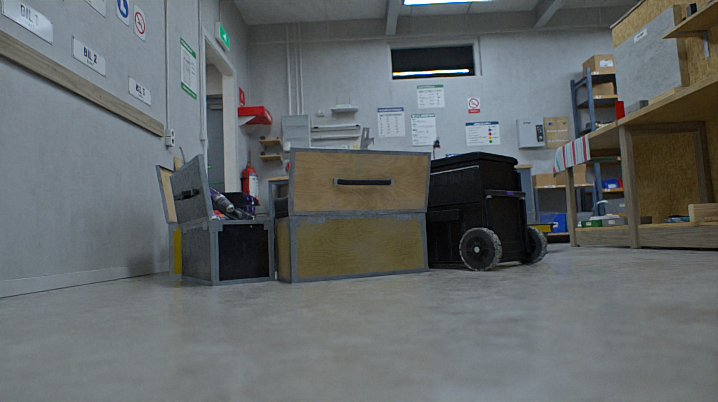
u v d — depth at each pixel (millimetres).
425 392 446
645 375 465
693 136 3183
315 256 1789
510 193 2014
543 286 1253
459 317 844
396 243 1932
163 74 3315
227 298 1340
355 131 5856
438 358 568
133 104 2849
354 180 1796
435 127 5840
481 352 587
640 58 3710
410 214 1970
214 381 517
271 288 1578
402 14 5914
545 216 5276
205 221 1860
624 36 4013
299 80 5920
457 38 6009
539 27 5925
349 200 1843
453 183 2030
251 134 5865
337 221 1839
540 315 824
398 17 5980
